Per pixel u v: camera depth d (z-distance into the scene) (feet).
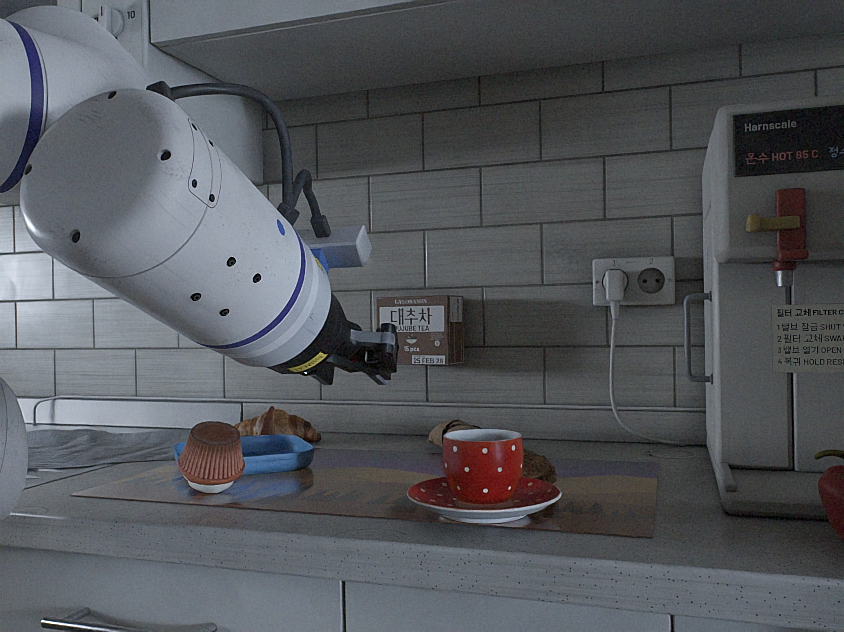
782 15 3.314
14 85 1.315
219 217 1.265
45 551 2.731
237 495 2.791
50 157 1.233
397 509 2.545
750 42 3.639
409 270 4.208
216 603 2.502
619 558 2.011
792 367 2.711
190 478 2.759
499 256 4.043
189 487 2.941
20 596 2.770
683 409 3.729
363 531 2.309
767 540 2.146
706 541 2.147
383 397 4.264
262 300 1.457
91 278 1.248
